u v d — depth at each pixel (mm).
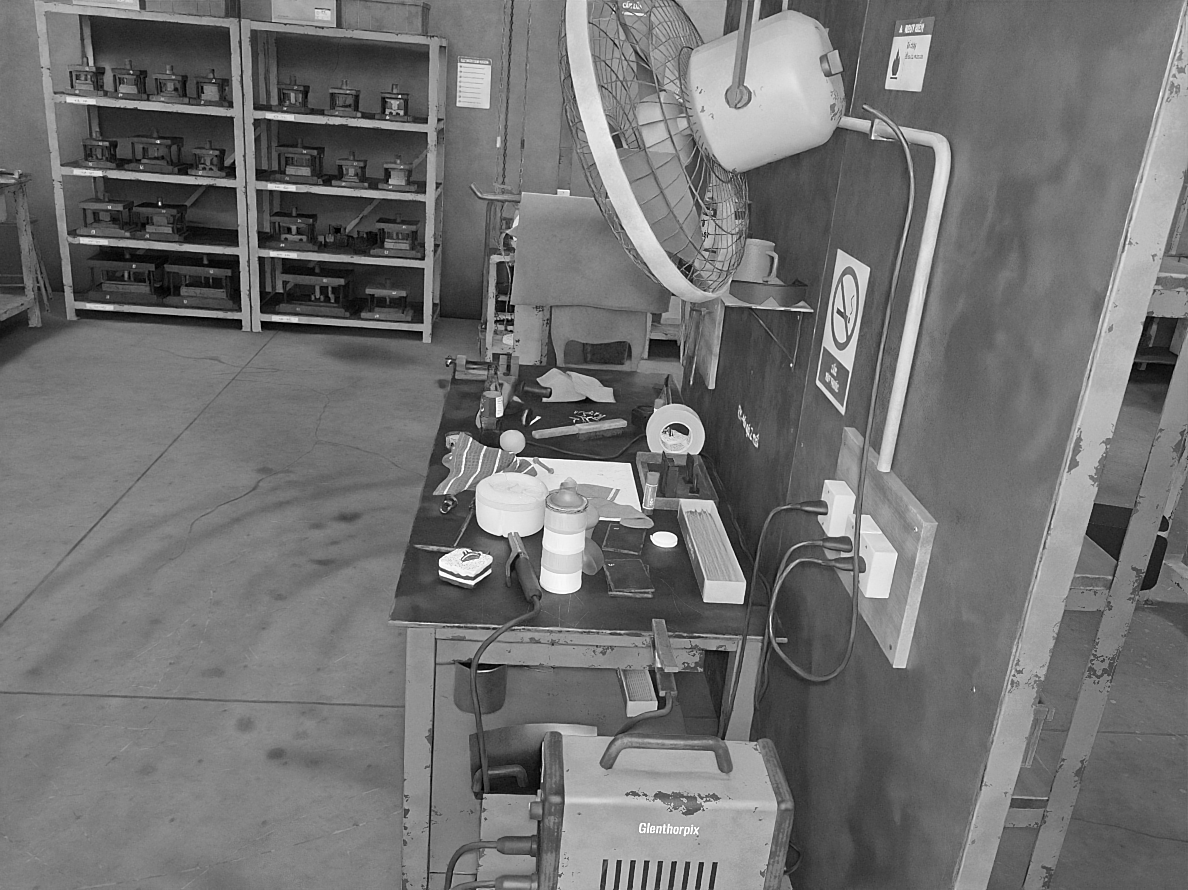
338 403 5116
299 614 3208
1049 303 1056
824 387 1805
